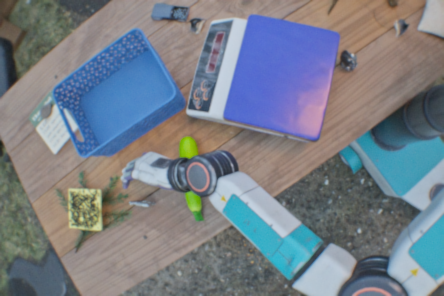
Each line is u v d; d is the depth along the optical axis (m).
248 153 0.727
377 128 1.155
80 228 0.741
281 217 0.446
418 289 0.319
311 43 0.612
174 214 0.742
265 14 0.742
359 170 1.408
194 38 0.764
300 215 1.434
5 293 1.633
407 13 0.691
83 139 0.790
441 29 0.651
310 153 0.707
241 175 0.497
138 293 1.519
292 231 0.428
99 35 0.804
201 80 0.700
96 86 0.786
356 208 1.398
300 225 0.448
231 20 0.673
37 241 1.623
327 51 0.607
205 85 0.687
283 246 0.420
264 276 1.438
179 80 0.762
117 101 0.775
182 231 0.737
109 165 0.774
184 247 0.733
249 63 0.628
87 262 0.767
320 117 0.601
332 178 1.424
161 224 0.745
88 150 0.709
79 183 0.783
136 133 0.725
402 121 0.921
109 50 0.686
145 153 0.678
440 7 0.646
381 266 0.369
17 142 0.822
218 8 0.761
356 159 1.289
